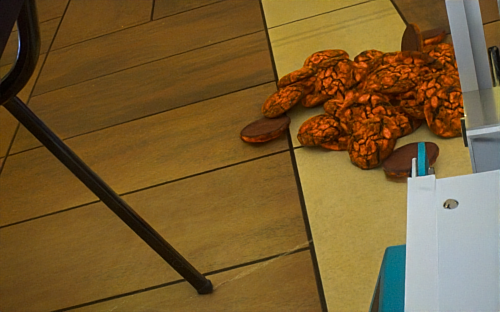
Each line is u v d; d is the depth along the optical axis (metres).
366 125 1.427
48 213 1.572
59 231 1.504
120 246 1.408
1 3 0.801
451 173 1.328
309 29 1.994
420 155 0.517
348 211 1.318
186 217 1.431
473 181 0.481
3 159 1.838
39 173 1.728
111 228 1.465
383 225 1.262
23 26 0.993
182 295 1.248
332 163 1.452
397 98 1.496
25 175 1.738
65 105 2.004
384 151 1.382
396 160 1.368
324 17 2.034
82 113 1.933
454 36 0.542
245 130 1.599
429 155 1.344
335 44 1.878
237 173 1.510
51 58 2.328
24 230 1.542
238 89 1.812
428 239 0.444
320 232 1.291
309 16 2.065
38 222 1.553
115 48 2.249
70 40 2.416
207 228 1.385
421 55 1.494
